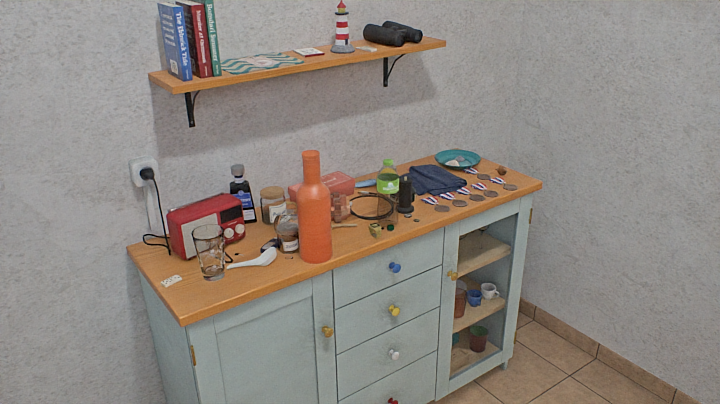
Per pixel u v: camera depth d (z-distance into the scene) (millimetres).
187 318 1404
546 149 2427
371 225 1713
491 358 2313
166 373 1831
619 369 2415
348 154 2079
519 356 2520
